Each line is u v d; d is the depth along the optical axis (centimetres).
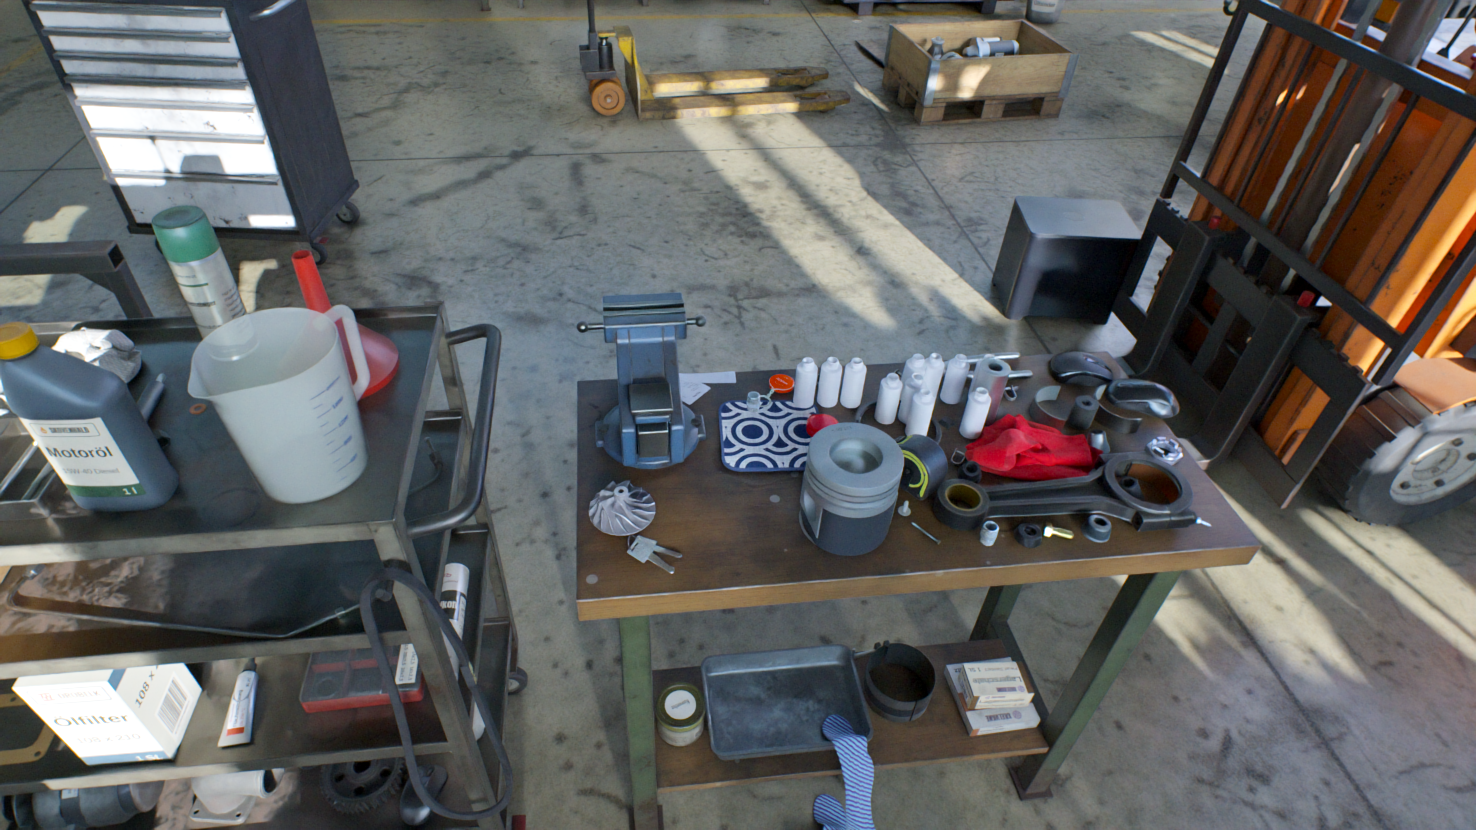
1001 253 312.5
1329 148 207.4
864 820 152.6
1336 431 204.1
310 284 105.4
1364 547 224.3
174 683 124.8
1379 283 191.2
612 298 128.3
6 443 101.5
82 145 401.7
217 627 108.0
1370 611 208.5
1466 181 175.7
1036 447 126.9
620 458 124.7
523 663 192.9
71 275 314.3
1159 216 264.2
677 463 125.5
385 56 506.1
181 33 262.3
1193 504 121.1
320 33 536.9
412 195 368.8
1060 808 169.9
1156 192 385.0
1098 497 117.7
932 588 113.3
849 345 289.7
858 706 162.8
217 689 132.6
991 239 348.6
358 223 348.7
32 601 110.5
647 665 124.8
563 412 260.1
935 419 132.6
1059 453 126.9
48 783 119.7
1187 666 195.6
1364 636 202.8
